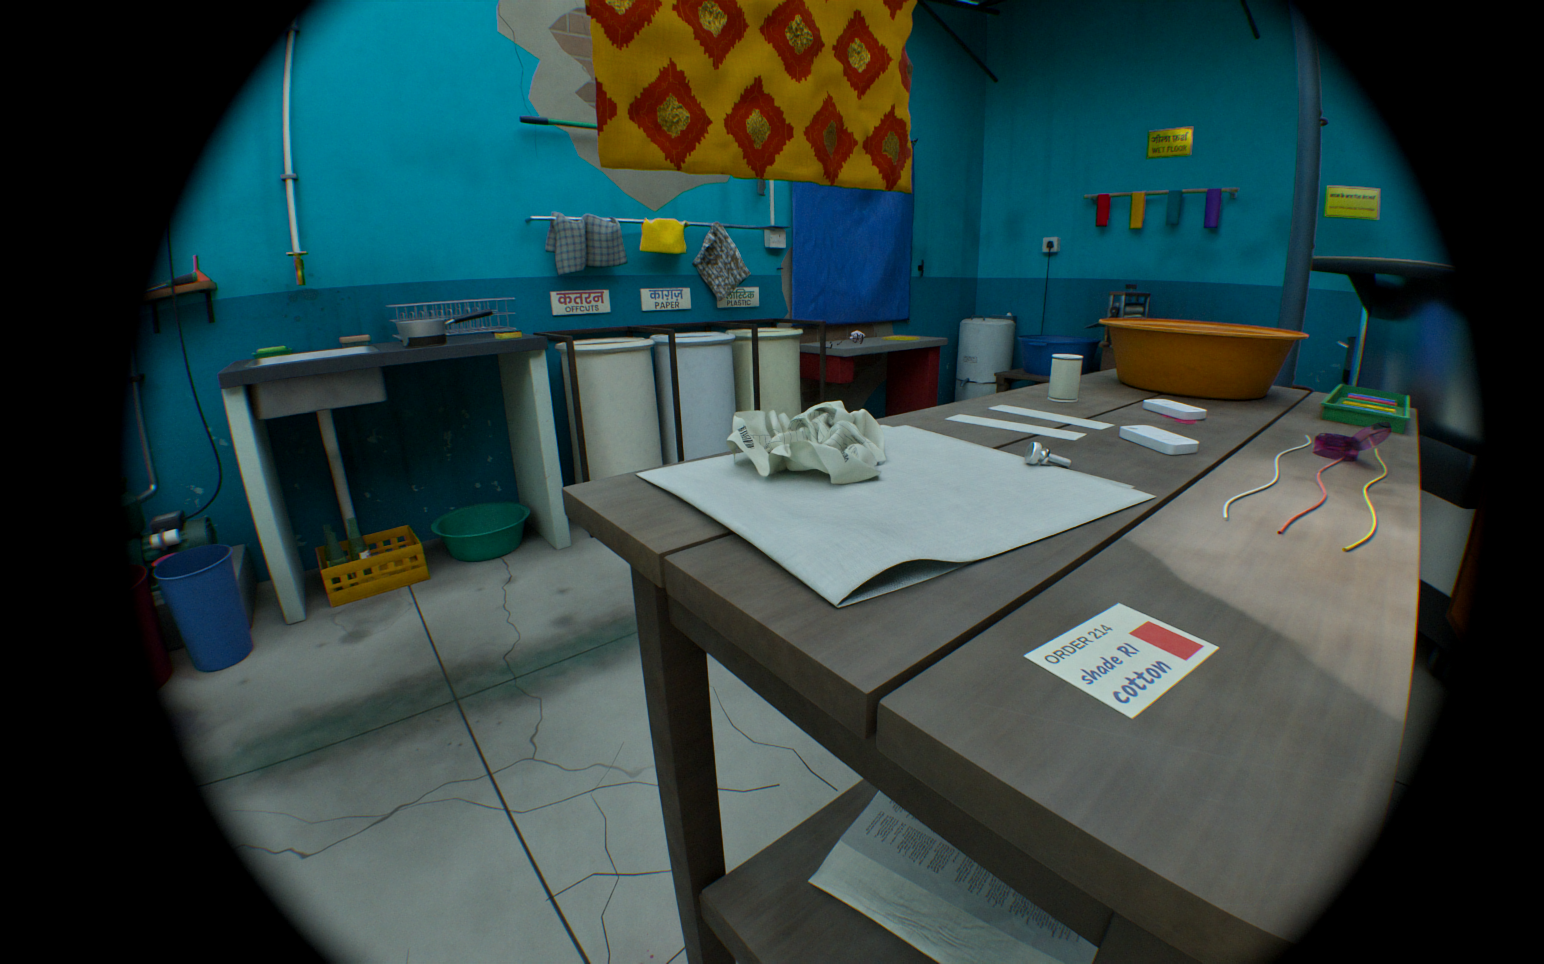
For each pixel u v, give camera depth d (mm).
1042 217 3600
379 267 1855
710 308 2739
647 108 458
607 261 2278
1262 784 170
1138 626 263
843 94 579
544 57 2016
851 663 243
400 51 1712
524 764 1120
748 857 934
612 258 2287
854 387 3489
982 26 3514
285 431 1775
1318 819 153
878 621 274
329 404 1557
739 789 1075
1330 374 2630
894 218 3323
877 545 314
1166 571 315
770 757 1153
